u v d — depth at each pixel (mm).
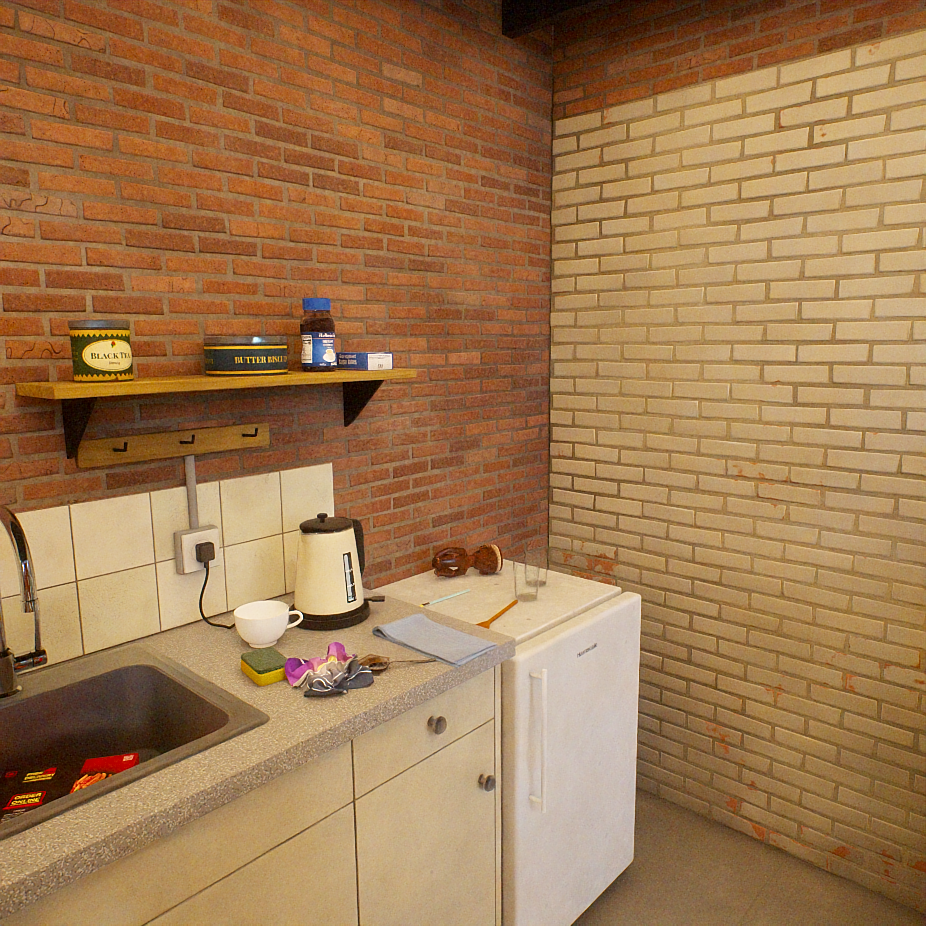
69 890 952
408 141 1990
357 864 1334
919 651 1908
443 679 1395
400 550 2125
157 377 1507
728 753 2302
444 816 1502
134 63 1450
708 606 2284
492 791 1615
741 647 2230
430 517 2206
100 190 1426
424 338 2110
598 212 2366
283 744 1150
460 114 2123
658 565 2383
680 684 2385
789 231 1990
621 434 2414
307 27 1728
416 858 1451
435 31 2020
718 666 2288
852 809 2071
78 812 989
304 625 1608
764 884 2091
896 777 1983
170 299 1550
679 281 2215
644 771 2519
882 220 1842
